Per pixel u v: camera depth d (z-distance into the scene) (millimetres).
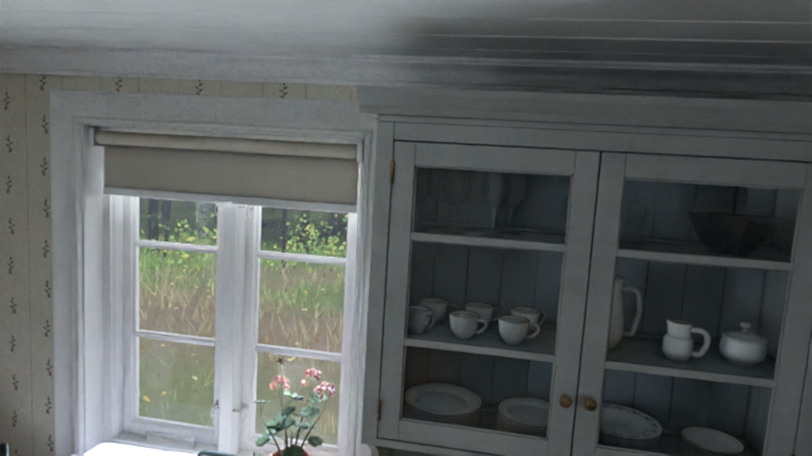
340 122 1601
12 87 1791
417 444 1347
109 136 1770
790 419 1191
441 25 1154
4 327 1894
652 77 1429
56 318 1834
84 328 1839
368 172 1602
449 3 994
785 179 1144
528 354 1277
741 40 1136
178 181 1787
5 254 1863
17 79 1785
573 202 1222
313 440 1673
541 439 1293
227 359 1858
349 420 1755
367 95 1241
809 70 1332
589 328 1245
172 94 1677
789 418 1191
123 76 1711
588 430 1269
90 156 1802
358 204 1655
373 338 1337
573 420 1273
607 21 1051
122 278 1940
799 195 1149
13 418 1928
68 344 1841
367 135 1588
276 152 1685
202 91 1679
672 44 1195
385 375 1341
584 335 1248
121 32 1412
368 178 1604
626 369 1242
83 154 1773
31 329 1876
